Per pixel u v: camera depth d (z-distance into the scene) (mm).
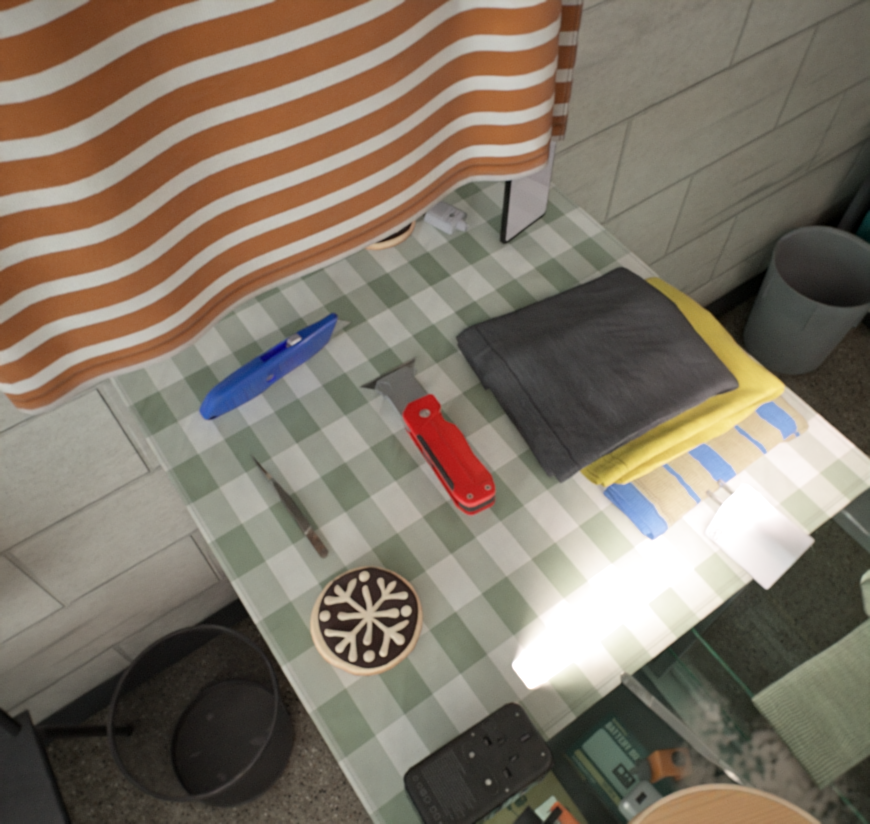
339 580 623
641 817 465
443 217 829
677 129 1250
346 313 779
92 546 1112
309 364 746
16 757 1035
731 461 669
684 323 727
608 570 637
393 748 566
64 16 332
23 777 1022
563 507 667
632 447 672
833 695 576
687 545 649
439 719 576
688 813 466
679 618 616
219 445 699
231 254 495
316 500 671
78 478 993
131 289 451
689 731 567
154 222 432
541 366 713
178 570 1301
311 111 444
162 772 1434
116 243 423
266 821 1392
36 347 451
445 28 473
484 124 548
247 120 428
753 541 599
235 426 710
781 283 1720
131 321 470
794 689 579
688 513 664
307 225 510
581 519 661
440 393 729
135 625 1346
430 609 620
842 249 1810
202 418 714
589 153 1153
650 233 1450
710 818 464
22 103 346
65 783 1424
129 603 1283
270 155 453
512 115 541
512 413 708
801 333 1768
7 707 1287
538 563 640
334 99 447
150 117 393
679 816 465
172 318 487
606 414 687
